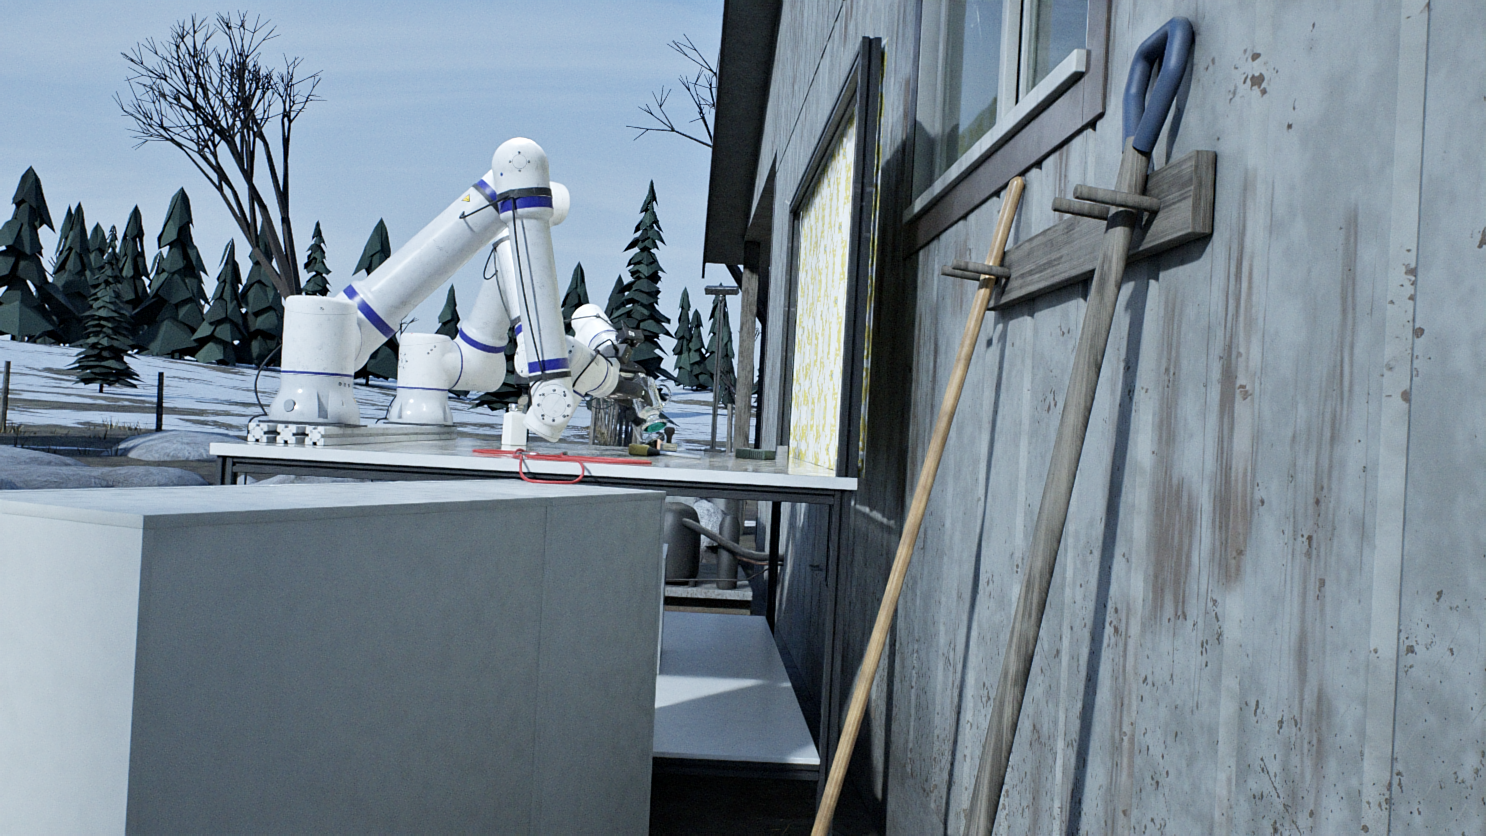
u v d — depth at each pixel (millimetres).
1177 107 1280
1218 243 1162
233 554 1405
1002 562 1856
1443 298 812
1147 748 1262
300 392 2744
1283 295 1030
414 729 1701
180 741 1349
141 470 12059
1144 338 1337
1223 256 1150
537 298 2880
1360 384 906
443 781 1762
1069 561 1551
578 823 2093
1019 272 1761
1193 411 1197
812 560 4340
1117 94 1465
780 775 2500
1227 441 1119
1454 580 784
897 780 2588
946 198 2381
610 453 3349
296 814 1508
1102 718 1396
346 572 1570
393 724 1661
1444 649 790
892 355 2942
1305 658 961
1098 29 1529
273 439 2673
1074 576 1521
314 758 1532
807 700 4096
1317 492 958
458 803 1795
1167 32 1256
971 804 1272
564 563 2023
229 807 1414
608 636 2158
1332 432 941
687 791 2999
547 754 2000
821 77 4986
